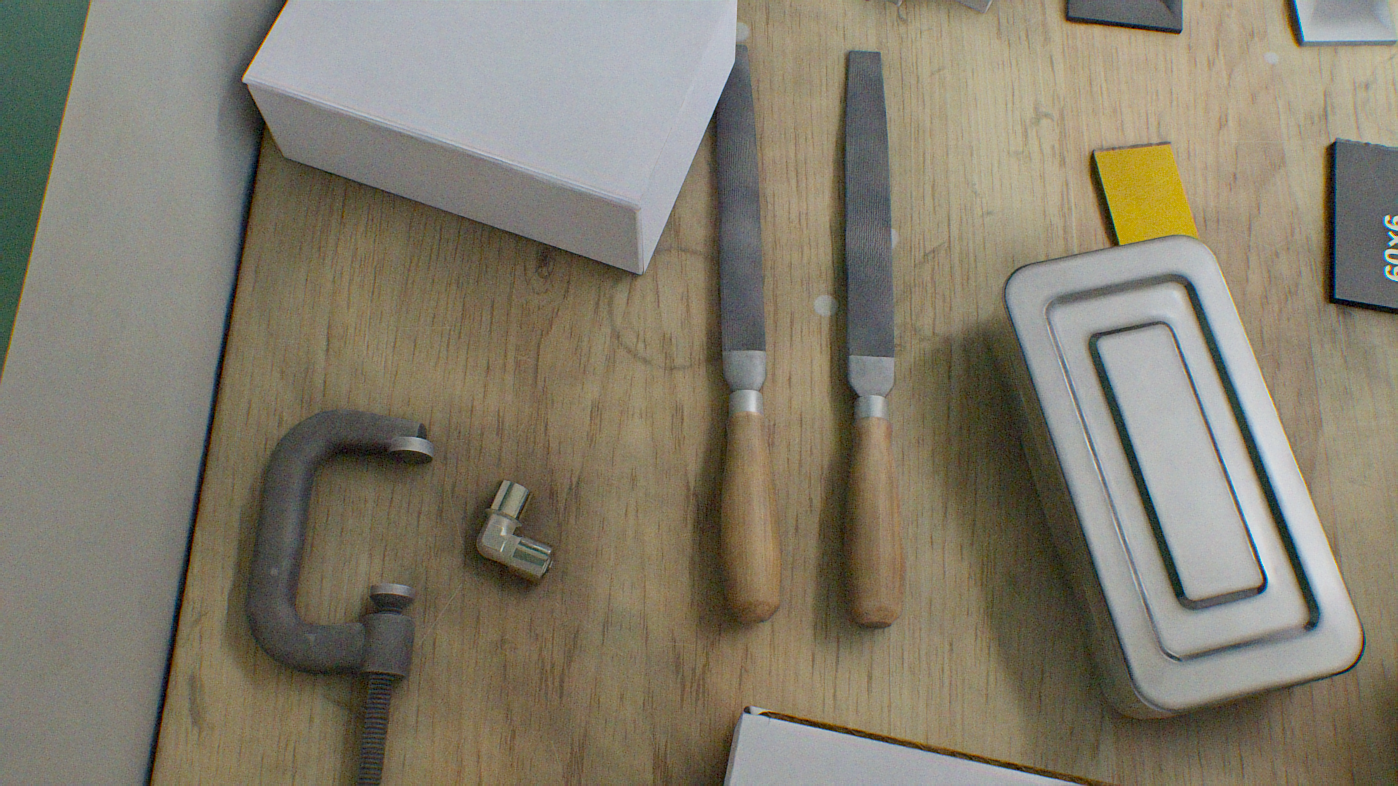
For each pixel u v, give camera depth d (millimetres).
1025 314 602
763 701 586
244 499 611
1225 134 696
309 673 584
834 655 594
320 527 607
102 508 518
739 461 603
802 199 675
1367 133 699
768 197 675
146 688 570
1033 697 590
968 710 587
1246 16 723
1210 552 569
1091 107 700
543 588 600
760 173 679
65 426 484
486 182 619
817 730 516
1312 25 716
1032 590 607
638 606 599
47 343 467
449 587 599
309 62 616
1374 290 660
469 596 598
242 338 639
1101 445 586
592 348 642
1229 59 713
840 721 583
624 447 625
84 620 506
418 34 622
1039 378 592
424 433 615
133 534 549
